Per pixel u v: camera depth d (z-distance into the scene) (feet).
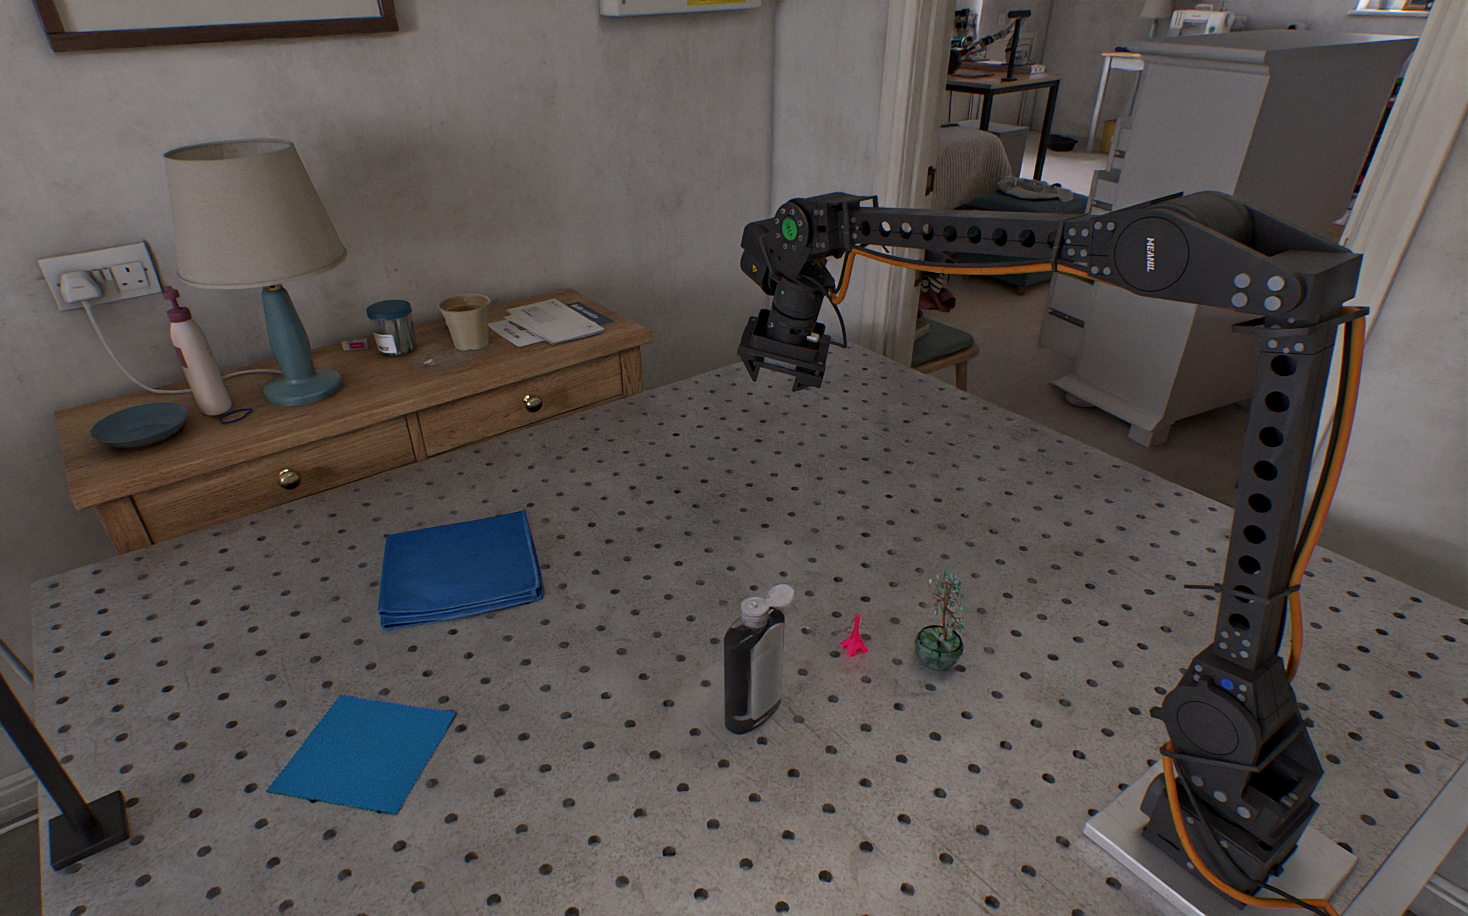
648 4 5.378
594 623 3.435
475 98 5.207
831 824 2.620
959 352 7.998
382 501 4.247
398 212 5.222
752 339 3.328
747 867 2.543
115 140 4.244
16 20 3.847
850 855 2.528
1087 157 21.885
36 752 2.407
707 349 7.255
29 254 4.232
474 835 2.609
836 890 2.434
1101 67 23.117
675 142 6.192
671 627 3.406
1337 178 8.211
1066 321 10.060
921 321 8.161
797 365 3.345
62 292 4.320
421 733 2.955
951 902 2.397
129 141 4.279
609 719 2.999
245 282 3.985
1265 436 2.043
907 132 5.654
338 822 2.658
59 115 4.076
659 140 6.105
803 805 2.680
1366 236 3.801
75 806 2.546
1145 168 8.361
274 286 4.312
